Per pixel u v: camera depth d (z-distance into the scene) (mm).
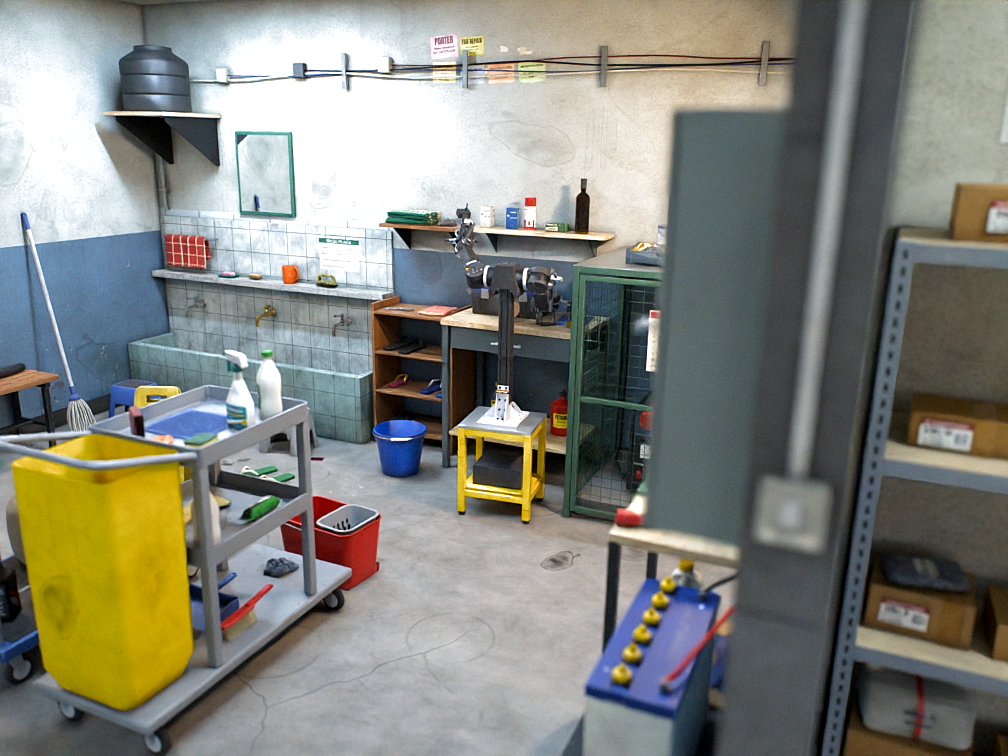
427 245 5045
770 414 1036
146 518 2376
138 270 5739
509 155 4694
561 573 3632
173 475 2449
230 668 2713
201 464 2489
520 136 4640
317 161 5219
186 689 2572
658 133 4332
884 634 2146
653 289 4543
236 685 2851
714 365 1194
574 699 2812
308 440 2962
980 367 2194
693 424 1228
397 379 5208
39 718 2672
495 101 4650
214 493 3102
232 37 5254
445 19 4654
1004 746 2248
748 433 1198
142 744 2567
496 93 4637
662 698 1738
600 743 1805
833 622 2522
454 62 4692
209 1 5259
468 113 4733
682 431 1238
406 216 4812
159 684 2533
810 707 1109
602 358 4708
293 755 2533
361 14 4855
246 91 5309
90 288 5406
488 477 4145
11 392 4626
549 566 3689
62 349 5058
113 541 2283
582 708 2768
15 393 4959
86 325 5415
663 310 1205
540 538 3948
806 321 992
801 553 1063
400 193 5034
